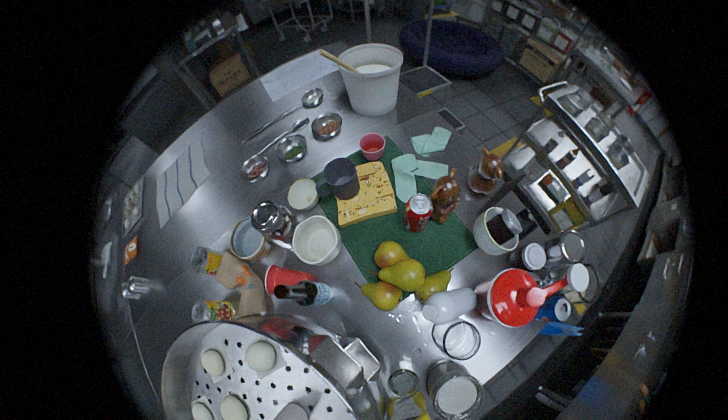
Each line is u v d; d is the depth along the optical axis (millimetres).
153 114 999
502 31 1584
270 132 662
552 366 1164
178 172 641
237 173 622
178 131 1344
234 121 693
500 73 1876
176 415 255
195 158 653
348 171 541
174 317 497
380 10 2186
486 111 1686
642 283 1258
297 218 530
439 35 1816
